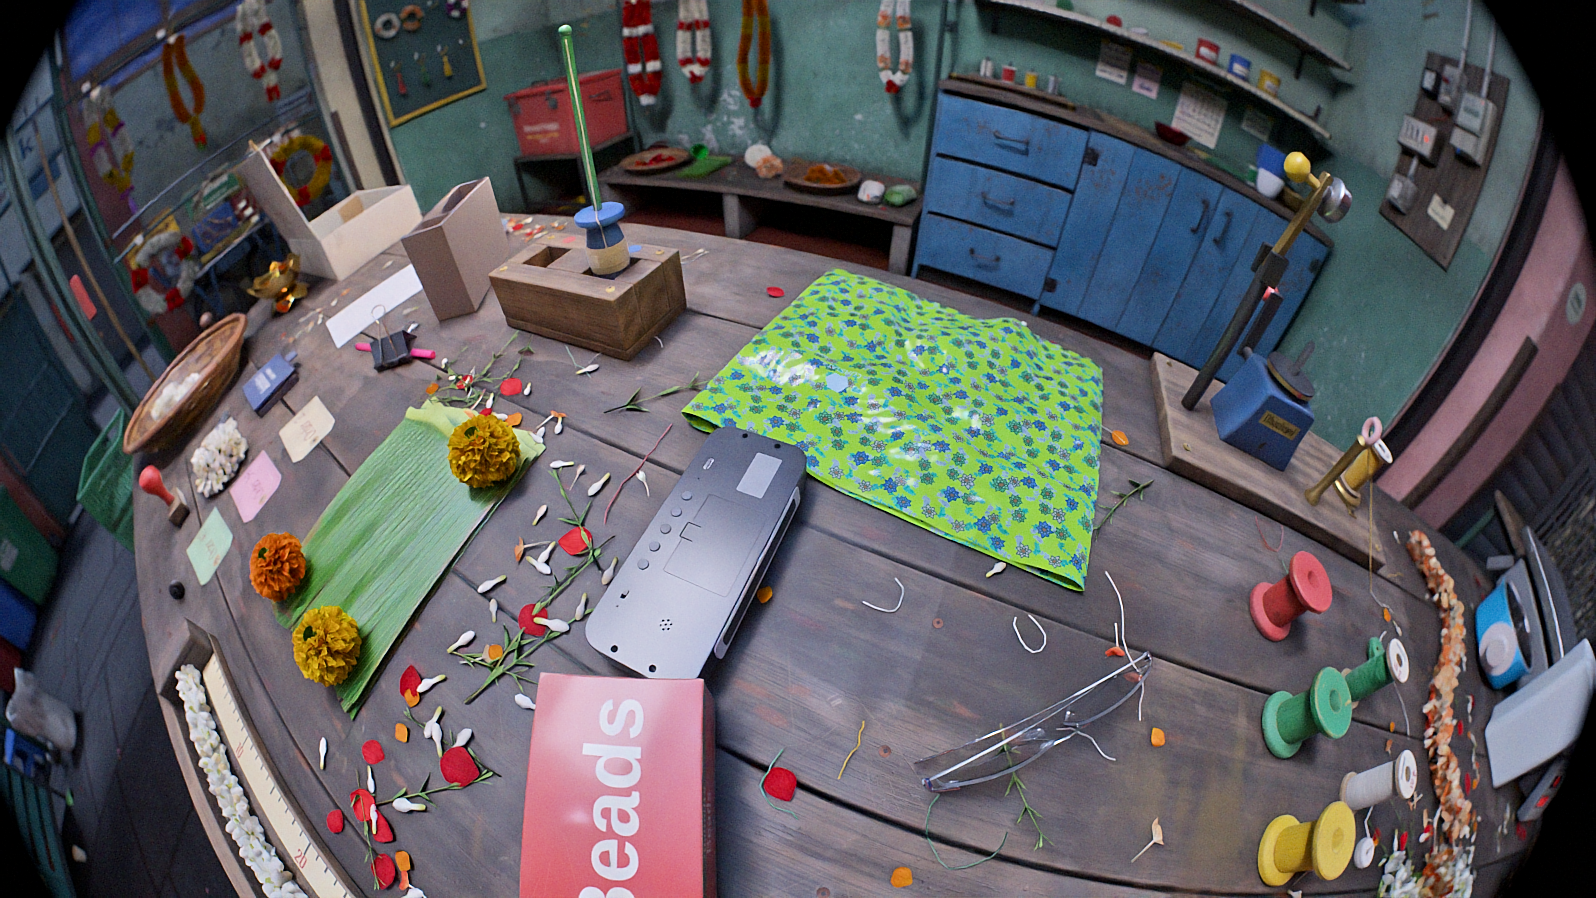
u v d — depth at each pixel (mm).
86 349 224
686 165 2094
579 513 298
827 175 1815
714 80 1922
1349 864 94
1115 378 384
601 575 271
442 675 223
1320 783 144
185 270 791
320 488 310
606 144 2097
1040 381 363
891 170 1950
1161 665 222
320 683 209
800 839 184
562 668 235
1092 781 188
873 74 1641
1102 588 258
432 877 152
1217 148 1141
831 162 2043
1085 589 259
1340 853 83
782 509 269
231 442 315
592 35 1889
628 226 578
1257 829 143
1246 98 924
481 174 2056
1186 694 208
